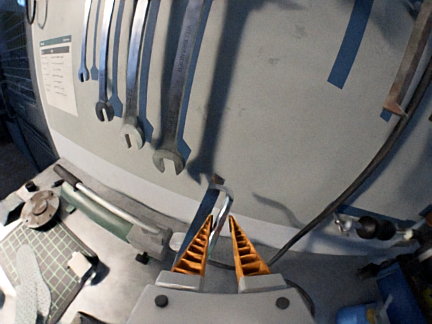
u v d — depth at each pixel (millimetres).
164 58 160
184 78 144
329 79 131
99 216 260
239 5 113
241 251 96
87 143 291
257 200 256
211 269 299
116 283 202
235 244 102
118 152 274
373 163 134
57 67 191
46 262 149
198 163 238
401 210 192
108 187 405
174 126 175
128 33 146
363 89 122
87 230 270
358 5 73
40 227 191
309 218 257
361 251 354
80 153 366
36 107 337
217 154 221
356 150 164
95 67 181
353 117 144
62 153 418
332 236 316
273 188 233
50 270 142
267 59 140
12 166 795
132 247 288
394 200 184
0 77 317
